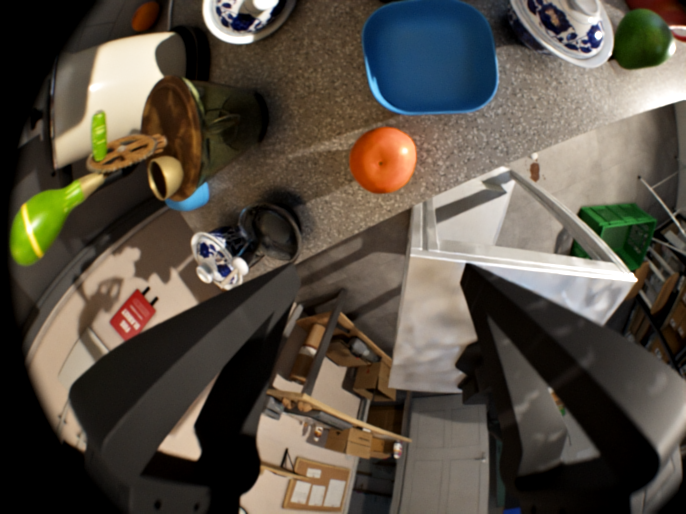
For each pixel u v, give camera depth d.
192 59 0.130
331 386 1.761
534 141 0.176
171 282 0.935
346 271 1.542
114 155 0.060
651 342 0.948
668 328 0.793
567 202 1.027
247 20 0.098
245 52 0.151
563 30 0.066
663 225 0.818
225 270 0.238
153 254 0.860
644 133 0.619
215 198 0.266
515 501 0.127
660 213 0.833
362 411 1.833
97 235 0.449
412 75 0.160
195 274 1.115
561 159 0.907
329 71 0.167
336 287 1.650
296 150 0.217
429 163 0.210
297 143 0.213
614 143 0.749
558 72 0.129
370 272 1.515
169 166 0.102
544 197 0.605
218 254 0.228
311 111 0.192
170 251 0.983
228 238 0.245
